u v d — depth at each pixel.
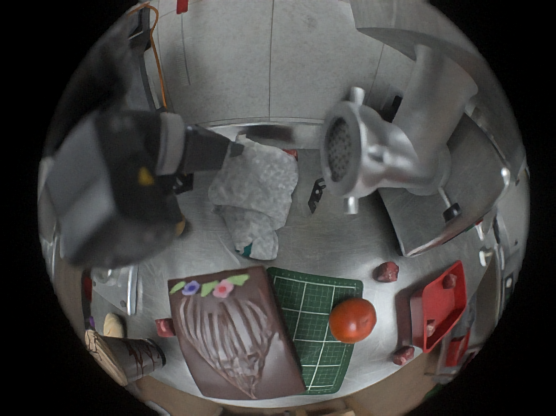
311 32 0.167
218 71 0.226
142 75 0.115
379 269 0.234
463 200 0.099
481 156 0.059
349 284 0.221
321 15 0.127
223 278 0.136
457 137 0.094
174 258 0.226
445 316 0.139
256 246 0.231
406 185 0.147
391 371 0.101
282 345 0.099
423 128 0.095
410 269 0.232
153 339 0.121
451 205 0.114
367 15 0.051
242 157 0.209
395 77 0.226
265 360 0.088
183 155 0.105
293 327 0.180
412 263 0.240
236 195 0.213
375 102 0.301
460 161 0.098
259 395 0.058
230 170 0.211
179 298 0.116
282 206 0.249
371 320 0.137
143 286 0.180
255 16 0.129
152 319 0.147
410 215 0.207
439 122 0.077
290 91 0.289
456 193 0.111
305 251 0.257
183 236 0.253
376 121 0.101
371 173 0.111
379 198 0.335
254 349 0.095
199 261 0.231
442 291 0.183
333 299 0.207
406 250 0.211
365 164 0.106
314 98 0.305
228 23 0.133
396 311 0.185
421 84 0.072
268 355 0.092
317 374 0.126
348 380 0.111
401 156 0.117
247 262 0.240
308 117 0.350
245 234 0.215
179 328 0.096
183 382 0.078
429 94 0.069
